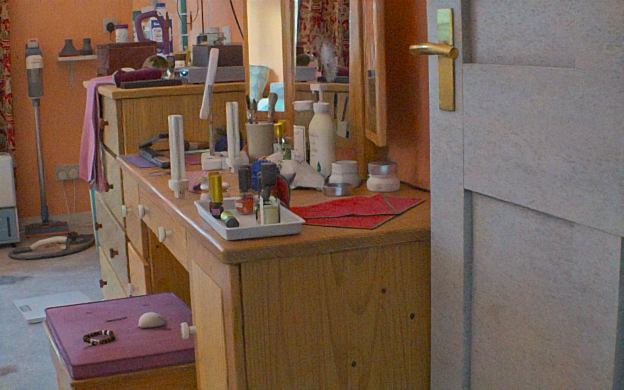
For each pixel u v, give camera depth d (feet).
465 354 4.327
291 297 4.445
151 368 5.504
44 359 9.571
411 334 4.720
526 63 3.638
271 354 4.459
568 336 3.524
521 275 3.833
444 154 4.315
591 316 3.293
